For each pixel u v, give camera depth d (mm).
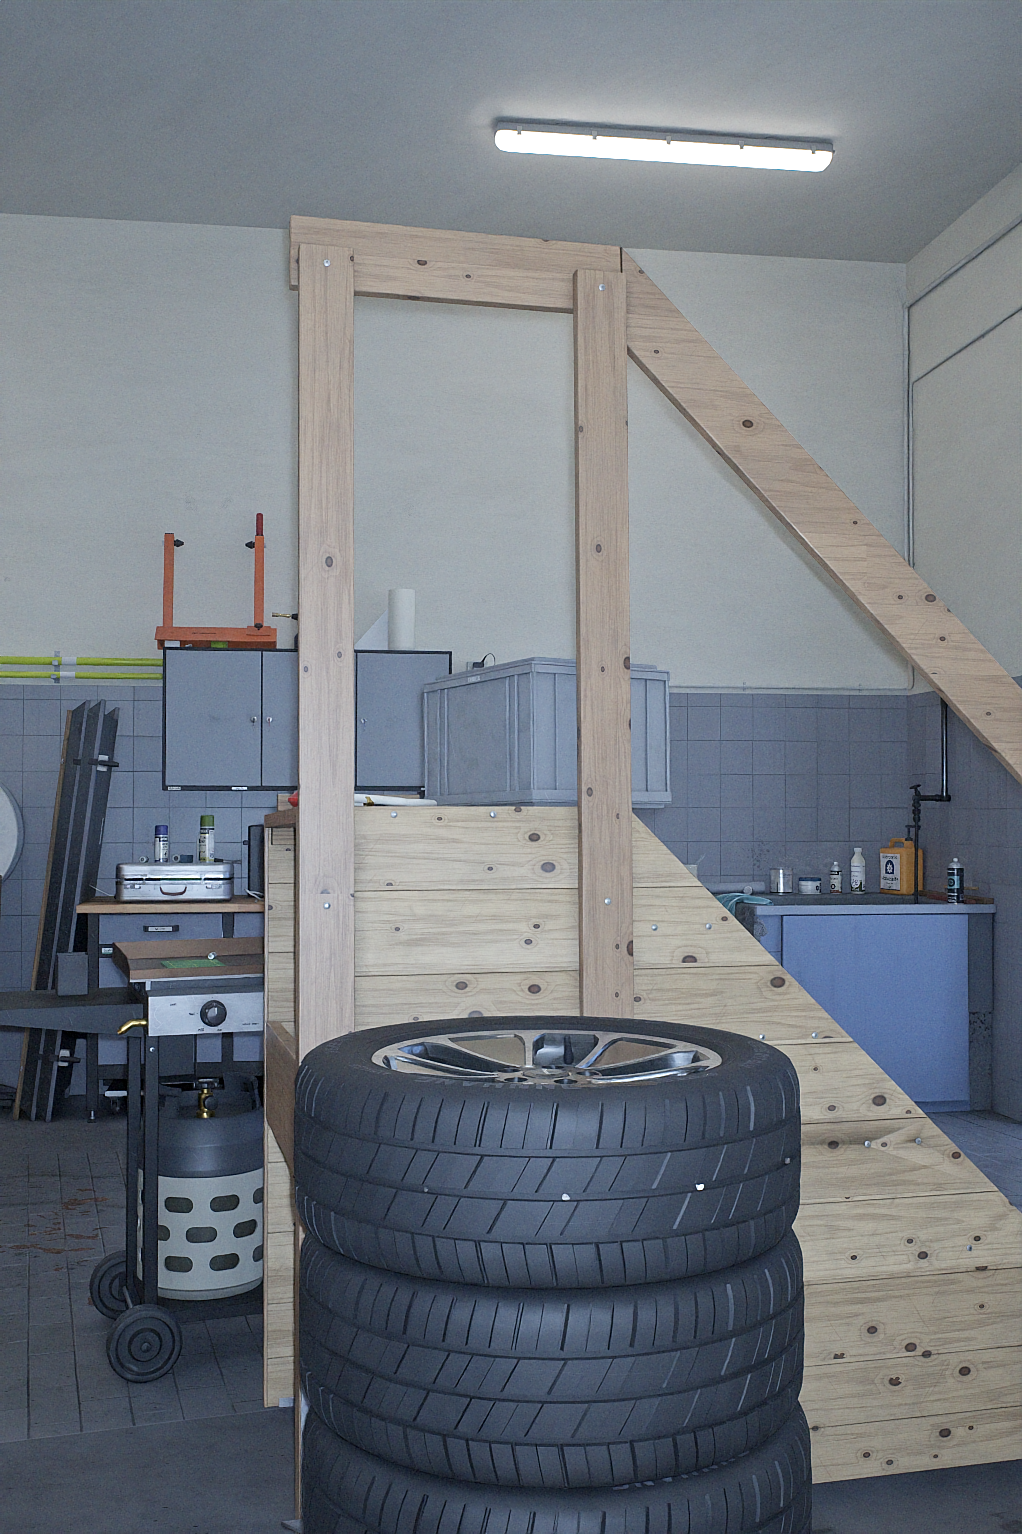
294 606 6512
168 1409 3052
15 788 6320
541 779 2601
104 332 6420
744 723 6784
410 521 6592
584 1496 1692
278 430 6518
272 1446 2877
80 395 6400
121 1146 5384
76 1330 3509
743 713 6784
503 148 5514
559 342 6705
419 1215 1700
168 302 6461
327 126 5547
